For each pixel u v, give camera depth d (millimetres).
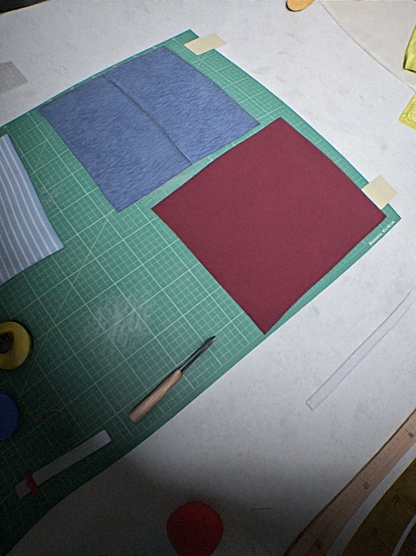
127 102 523
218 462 384
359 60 591
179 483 375
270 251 459
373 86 574
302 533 358
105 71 549
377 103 562
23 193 468
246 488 376
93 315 424
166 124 512
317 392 410
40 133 503
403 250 474
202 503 351
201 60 565
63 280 435
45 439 378
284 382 414
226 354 418
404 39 599
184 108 523
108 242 453
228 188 484
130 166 487
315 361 423
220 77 552
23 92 533
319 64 584
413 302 452
